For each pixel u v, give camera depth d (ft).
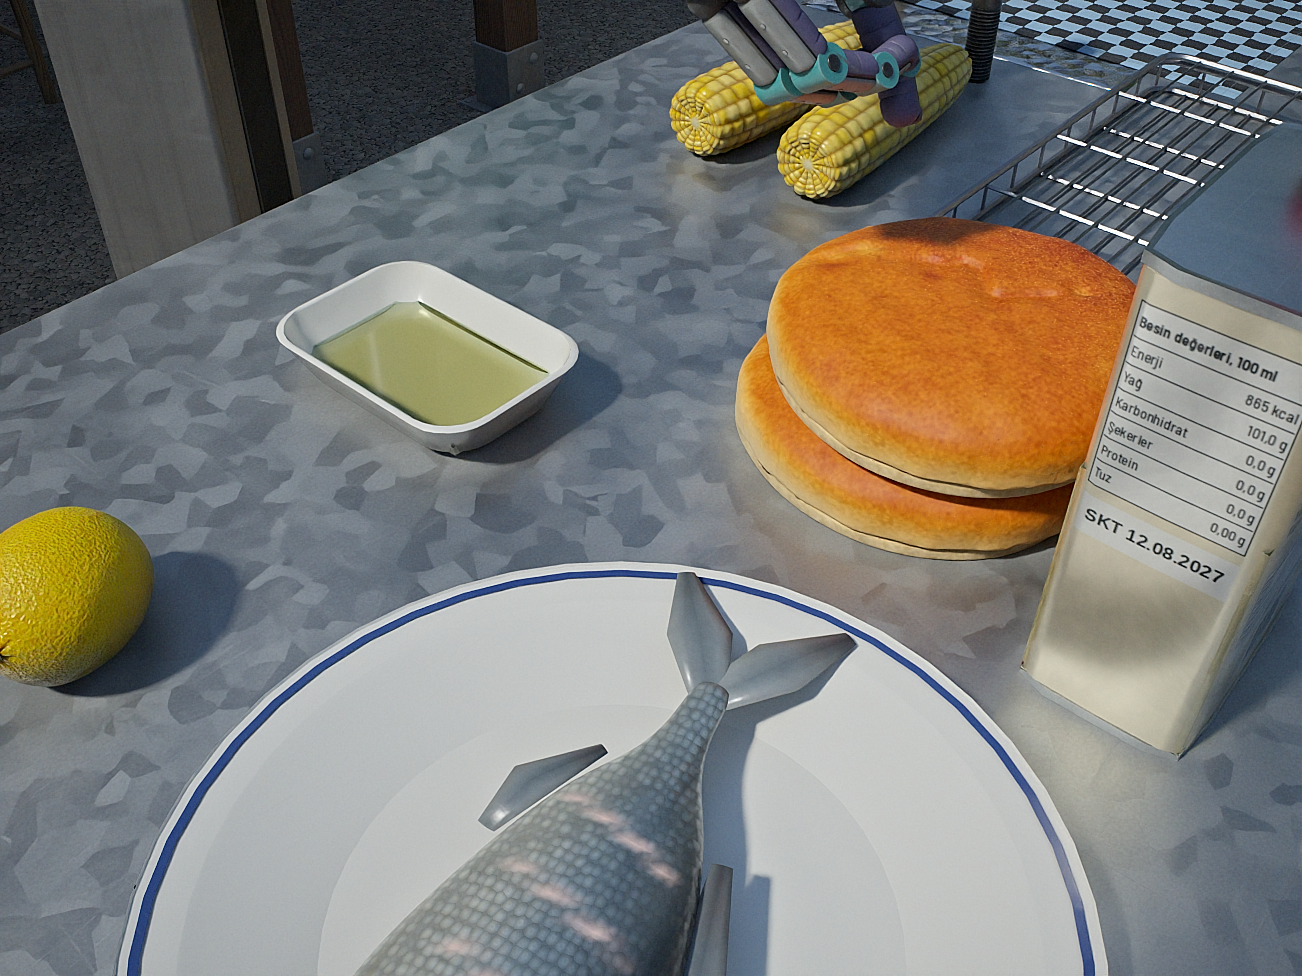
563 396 1.893
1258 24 3.060
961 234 1.758
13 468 1.765
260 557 1.630
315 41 9.202
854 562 1.626
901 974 1.177
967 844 1.249
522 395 1.742
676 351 1.982
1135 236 2.071
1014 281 1.660
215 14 2.934
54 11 2.690
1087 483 1.273
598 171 2.441
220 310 2.071
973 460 1.487
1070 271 1.684
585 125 2.596
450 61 8.905
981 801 1.274
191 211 3.036
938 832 1.268
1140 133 2.586
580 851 1.155
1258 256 1.105
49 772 1.372
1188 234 1.133
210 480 1.746
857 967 1.186
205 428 1.834
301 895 1.226
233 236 2.254
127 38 2.746
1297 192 1.197
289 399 1.887
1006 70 2.825
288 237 2.250
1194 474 1.177
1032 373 1.520
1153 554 1.256
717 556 1.634
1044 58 2.877
